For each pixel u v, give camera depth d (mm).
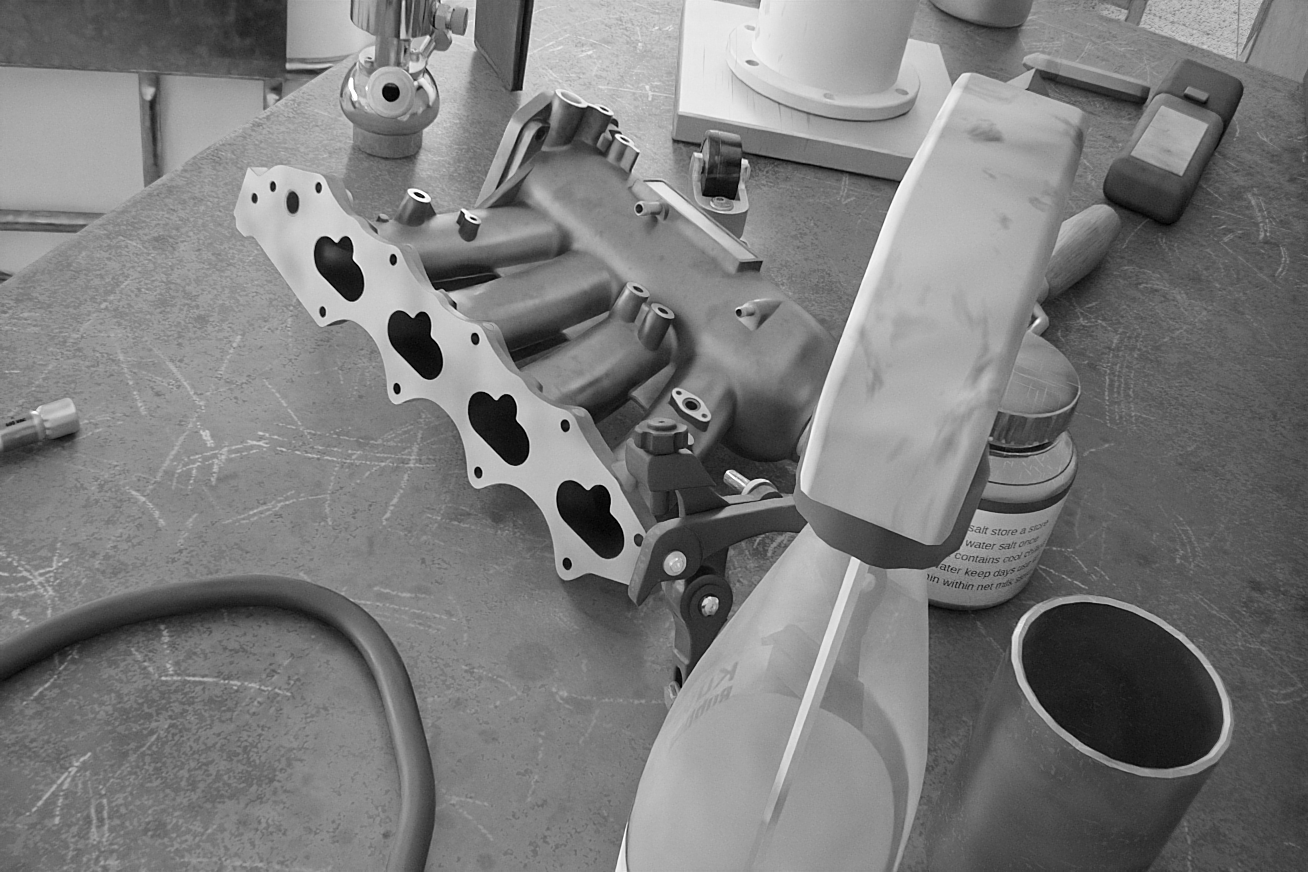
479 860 415
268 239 584
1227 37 3942
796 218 754
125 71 1507
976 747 409
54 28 1461
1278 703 528
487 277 586
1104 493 612
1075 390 504
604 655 487
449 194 709
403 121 707
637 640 495
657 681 482
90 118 1570
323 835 412
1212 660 540
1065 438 521
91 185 1623
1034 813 387
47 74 1527
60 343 565
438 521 524
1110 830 379
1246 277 800
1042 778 380
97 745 420
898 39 817
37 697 430
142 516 498
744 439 553
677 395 529
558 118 593
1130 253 795
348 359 590
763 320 547
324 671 459
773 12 817
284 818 414
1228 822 477
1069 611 415
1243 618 563
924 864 442
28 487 499
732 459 584
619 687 477
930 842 438
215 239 642
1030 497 500
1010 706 387
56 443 519
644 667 486
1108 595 559
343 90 711
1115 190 832
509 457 520
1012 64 991
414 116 709
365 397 573
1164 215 824
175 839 401
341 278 572
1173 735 416
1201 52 1094
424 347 557
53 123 1565
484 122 776
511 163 599
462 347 522
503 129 774
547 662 480
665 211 577
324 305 567
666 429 413
